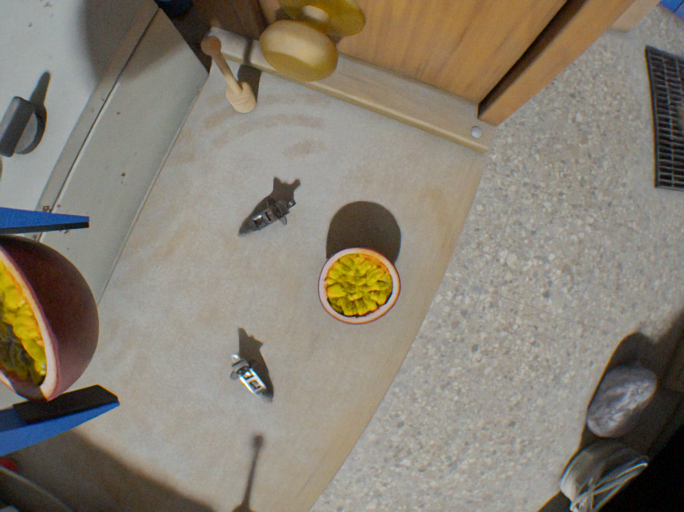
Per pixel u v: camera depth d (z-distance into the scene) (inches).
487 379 34.79
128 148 11.55
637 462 17.58
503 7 7.64
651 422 26.66
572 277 35.98
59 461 11.49
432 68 11.52
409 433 34.49
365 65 13.19
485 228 39.09
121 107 10.50
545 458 30.12
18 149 8.86
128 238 13.48
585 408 31.07
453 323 37.10
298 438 10.96
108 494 10.92
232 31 14.09
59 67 9.59
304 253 12.56
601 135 39.21
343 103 13.62
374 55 12.41
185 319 12.51
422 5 8.97
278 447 10.95
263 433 11.15
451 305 37.63
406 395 35.79
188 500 10.64
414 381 36.08
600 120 39.65
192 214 13.39
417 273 11.88
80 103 9.21
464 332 36.65
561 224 37.71
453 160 12.60
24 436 3.38
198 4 13.04
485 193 40.00
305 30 9.91
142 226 13.52
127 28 9.56
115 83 10.02
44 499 10.93
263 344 11.98
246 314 12.30
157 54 11.09
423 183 12.57
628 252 35.22
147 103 11.60
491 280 37.60
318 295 10.95
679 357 27.62
